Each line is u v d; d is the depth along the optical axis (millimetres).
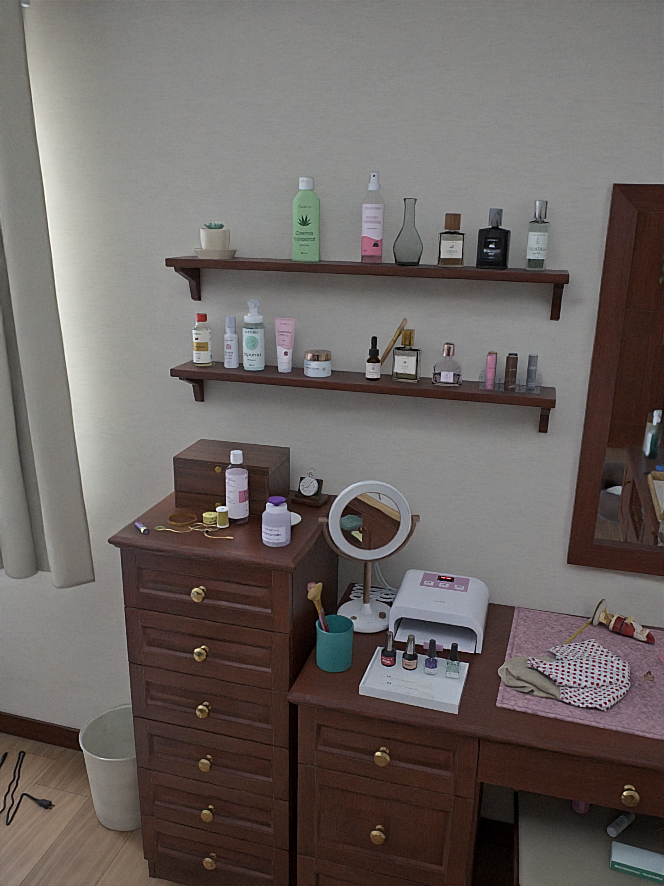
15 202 1699
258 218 1773
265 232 1778
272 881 1823
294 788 1767
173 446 2012
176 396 1966
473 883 1967
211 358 1835
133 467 2065
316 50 1631
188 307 1885
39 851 2033
